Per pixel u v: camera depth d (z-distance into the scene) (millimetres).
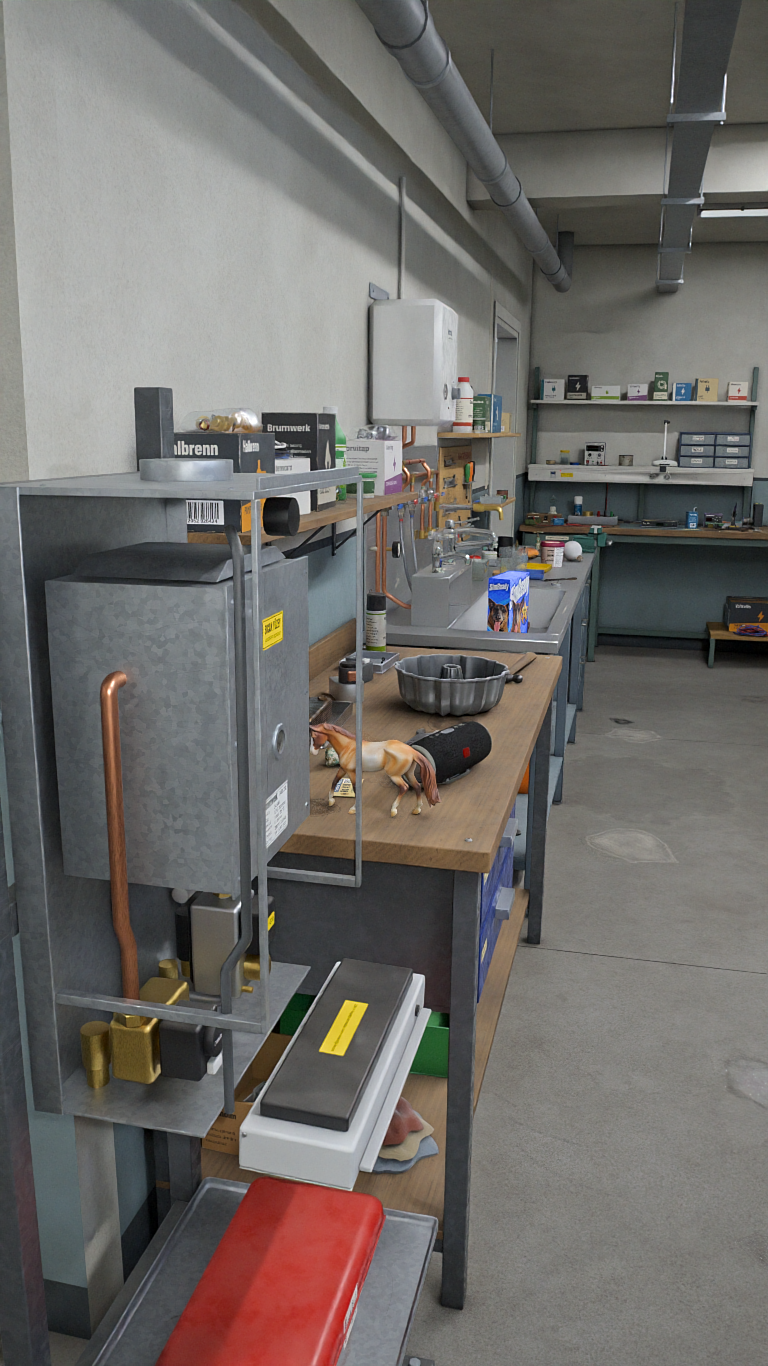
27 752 1088
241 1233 1533
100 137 1554
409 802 1829
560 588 4205
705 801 4441
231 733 1088
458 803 1826
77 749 1137
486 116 4214
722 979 2988
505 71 3676
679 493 7332
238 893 1138
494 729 2281
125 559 1124
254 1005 1415
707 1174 2192
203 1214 1655
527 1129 2335
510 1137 2308
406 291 3562
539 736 3042
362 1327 1445
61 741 1139
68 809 1156
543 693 2599
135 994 1173
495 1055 2615
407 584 3831
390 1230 1627
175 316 1845
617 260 7089
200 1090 1229
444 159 4048
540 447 7482
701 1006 2845
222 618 1063
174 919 1527
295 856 1761
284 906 1787
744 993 2913
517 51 3477
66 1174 1697
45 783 1161
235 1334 1357
